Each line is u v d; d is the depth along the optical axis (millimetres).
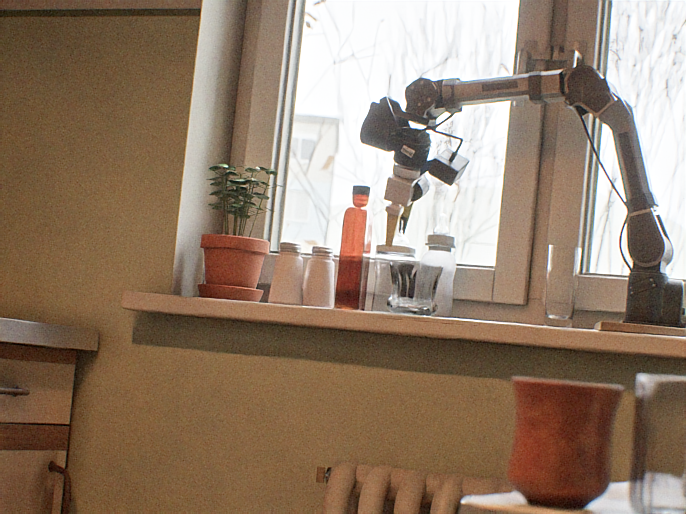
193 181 3065
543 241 2922
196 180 3074
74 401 3072
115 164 3087
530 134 2926
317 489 2863
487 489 2584
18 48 3202
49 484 2997
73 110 3136
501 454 2740
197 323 2986
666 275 2656
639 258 2636
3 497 2868
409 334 2736
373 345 2849
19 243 3155
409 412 2811
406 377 2819
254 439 2919
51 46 3172
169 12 3074
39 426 2956
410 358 2820
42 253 3132
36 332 2859
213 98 3112
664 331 2588
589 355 2698
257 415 2922
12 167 3179
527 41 2941
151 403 3007
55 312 3107
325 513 2662
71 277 3101
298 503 2874
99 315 3069
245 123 3177
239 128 3181
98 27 3133
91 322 3074
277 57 3137
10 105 3196
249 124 3146
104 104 3110
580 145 2888
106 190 3089
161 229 3035
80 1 3156
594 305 2850
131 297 2931
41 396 2959
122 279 3057
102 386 3051
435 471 2782
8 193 3177
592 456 1189
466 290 2944
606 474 1199
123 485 3014
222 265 2913
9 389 2795
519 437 1208
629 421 2661
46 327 2886
